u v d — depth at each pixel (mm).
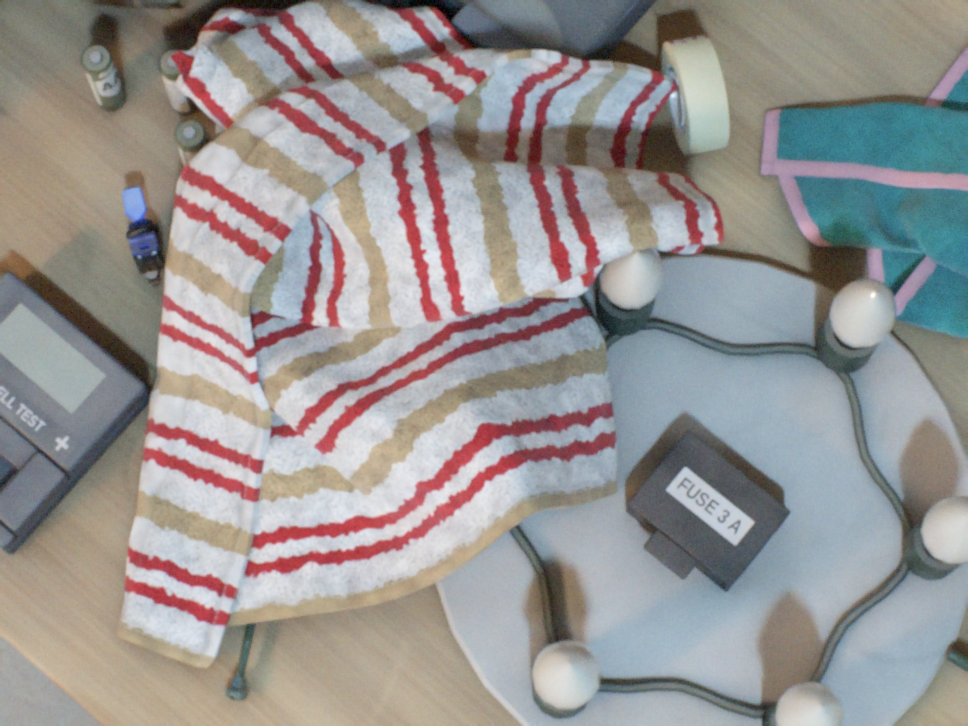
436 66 991
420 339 957
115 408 991
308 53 1021
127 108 1059
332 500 978
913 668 977
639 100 1043
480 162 960
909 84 1068
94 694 981
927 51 1073
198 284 970
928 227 1022
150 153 1053
